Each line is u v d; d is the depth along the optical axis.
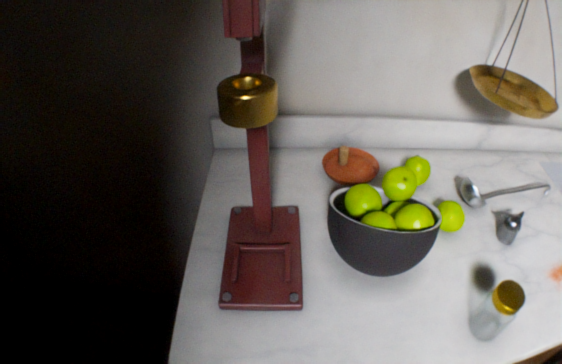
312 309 0.541
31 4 0.625
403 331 0.496
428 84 0.802
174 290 1.403
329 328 0.511
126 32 0.714
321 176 0.813
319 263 0.617
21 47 0.699
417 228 0.506
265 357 0.473
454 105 0.836
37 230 1.190
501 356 0.425
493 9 0.652
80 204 1.079
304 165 0.847
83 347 1.240
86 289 1.454
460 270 0.582
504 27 0.678
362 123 0.856
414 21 0.699
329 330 0.508
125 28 0.707
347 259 0.537
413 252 0.486
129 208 1.085
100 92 0.813
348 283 0.580
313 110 0.860
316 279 0.589
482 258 0.598
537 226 0.650
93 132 0.892
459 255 0.611
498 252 0.605
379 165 0.844
